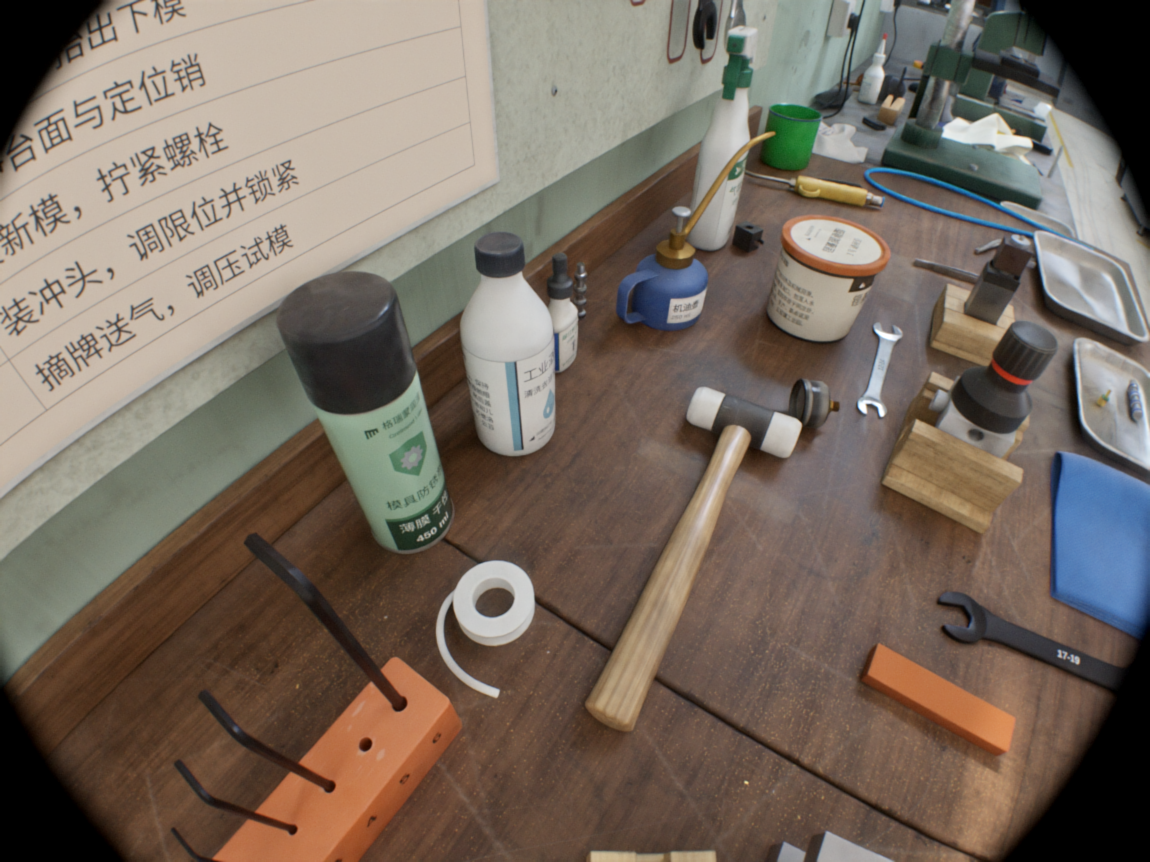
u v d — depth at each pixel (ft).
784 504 1.397
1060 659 1.060
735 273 2.172
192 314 0.856
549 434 1.512
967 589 1.215
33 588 0.876
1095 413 1.623
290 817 0.780
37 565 0.872
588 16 1.391
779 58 3.263
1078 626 1.125
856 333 1.903
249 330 0.974
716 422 1.497
